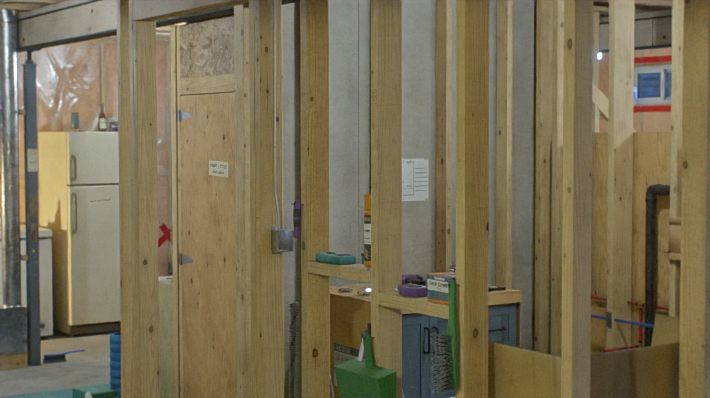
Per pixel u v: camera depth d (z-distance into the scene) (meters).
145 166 5.060
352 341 5.453
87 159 9.382
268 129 4.170
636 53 11.397
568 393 2.947
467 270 3.244
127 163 5.198
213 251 6.129
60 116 10.039
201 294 6.259
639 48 8.245
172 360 6.612
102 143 9.444
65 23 7.439
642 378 3.231
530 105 6.512
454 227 6.257
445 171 6.102
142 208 5.060
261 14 4.136
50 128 9.995
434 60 6.140
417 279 5.771
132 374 5.252
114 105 10.310
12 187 8.123
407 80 6.051
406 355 5.344
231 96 5.914
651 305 5.850
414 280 5.750
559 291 6.342
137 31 5.015
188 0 4.590
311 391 3.945
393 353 3.621
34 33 7.927
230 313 5.992
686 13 3.220
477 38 3.229
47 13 7.701
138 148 5.039
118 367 6.835
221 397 6.102
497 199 6.392
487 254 3.280
